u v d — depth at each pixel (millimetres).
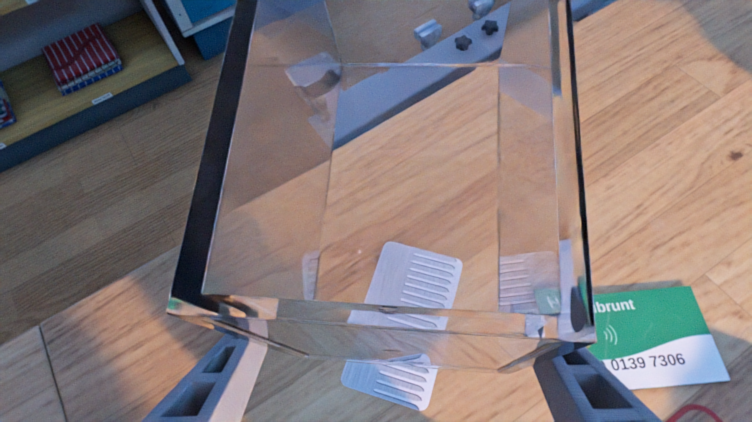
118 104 1635
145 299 320
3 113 1477
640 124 361
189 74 1744
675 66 387
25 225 1470
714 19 410
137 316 314
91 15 1675
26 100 1565
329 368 289
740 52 389
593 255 313
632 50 399
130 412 285
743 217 318
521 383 277
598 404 94
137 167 1550
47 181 1547
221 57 1776
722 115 360
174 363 297
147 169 1543
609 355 279
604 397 92
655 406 266
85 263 1390
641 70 387
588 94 379
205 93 1691
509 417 269
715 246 310
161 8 1943
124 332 309
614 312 291
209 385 96
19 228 1466
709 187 331
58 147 1615
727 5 417
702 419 262
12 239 1448
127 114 1668
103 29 1715
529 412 269
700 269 303
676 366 273
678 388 270
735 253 307
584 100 376
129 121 1651
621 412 82
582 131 362
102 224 1452
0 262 1411
